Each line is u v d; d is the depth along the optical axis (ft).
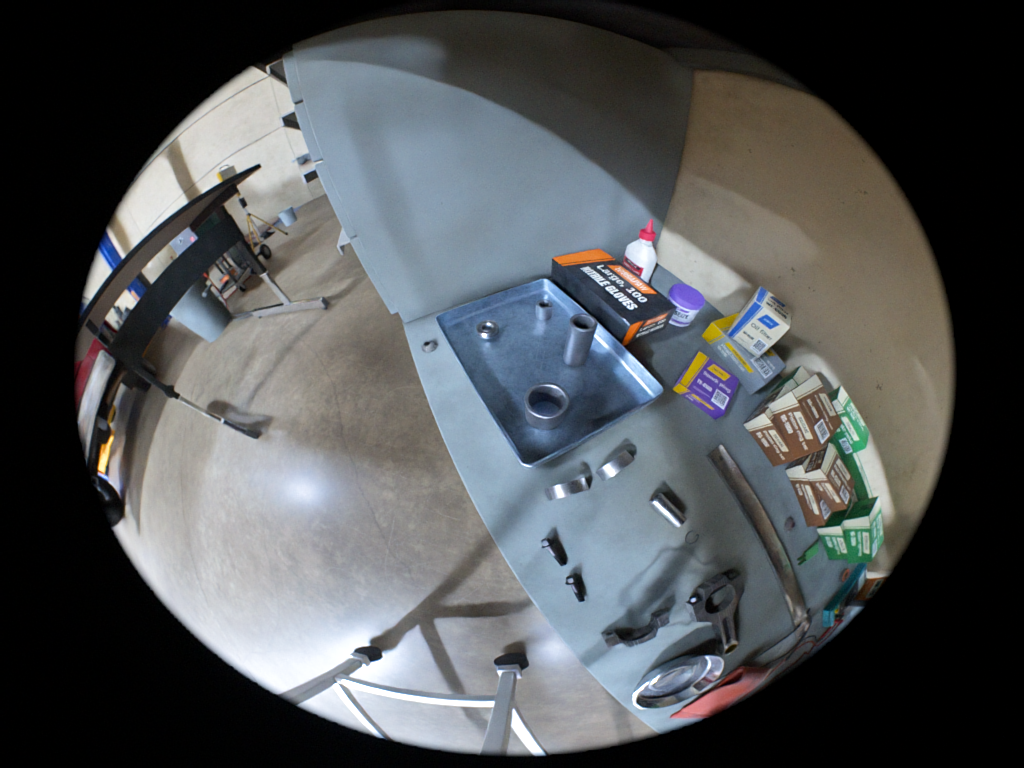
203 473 1.599
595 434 1.095
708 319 1.583
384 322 2.727
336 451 1.887
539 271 1.772
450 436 1.223
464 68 0.405
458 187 1.019
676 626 0.552
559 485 0.991
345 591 1.160
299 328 2.858
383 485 1.729
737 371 1.280
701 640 0.442
